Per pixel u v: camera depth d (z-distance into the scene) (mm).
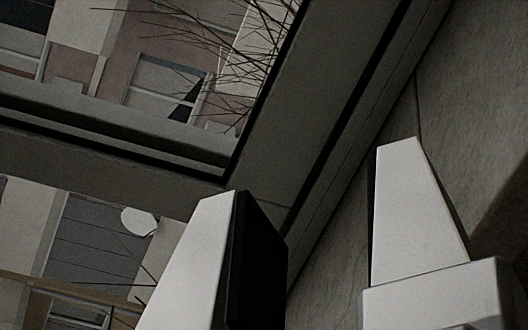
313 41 708
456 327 128
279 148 771
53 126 787
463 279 145
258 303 178
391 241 161
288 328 830
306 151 771
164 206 814
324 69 723
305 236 812
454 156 604
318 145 767
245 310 173
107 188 804
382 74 710
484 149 568
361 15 693
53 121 791
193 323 167
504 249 561
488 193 548
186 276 176
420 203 164
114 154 788
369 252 166
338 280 744
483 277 143
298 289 832
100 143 786
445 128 628
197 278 174
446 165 612
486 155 563
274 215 815
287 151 772
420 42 692
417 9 675
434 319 143
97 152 785
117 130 807
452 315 142
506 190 534
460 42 642
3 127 771
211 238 180
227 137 832
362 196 742
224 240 178
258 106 753
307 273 820
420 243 158
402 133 698
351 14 693
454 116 620
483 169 562
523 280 727
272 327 180
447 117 630
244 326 171
